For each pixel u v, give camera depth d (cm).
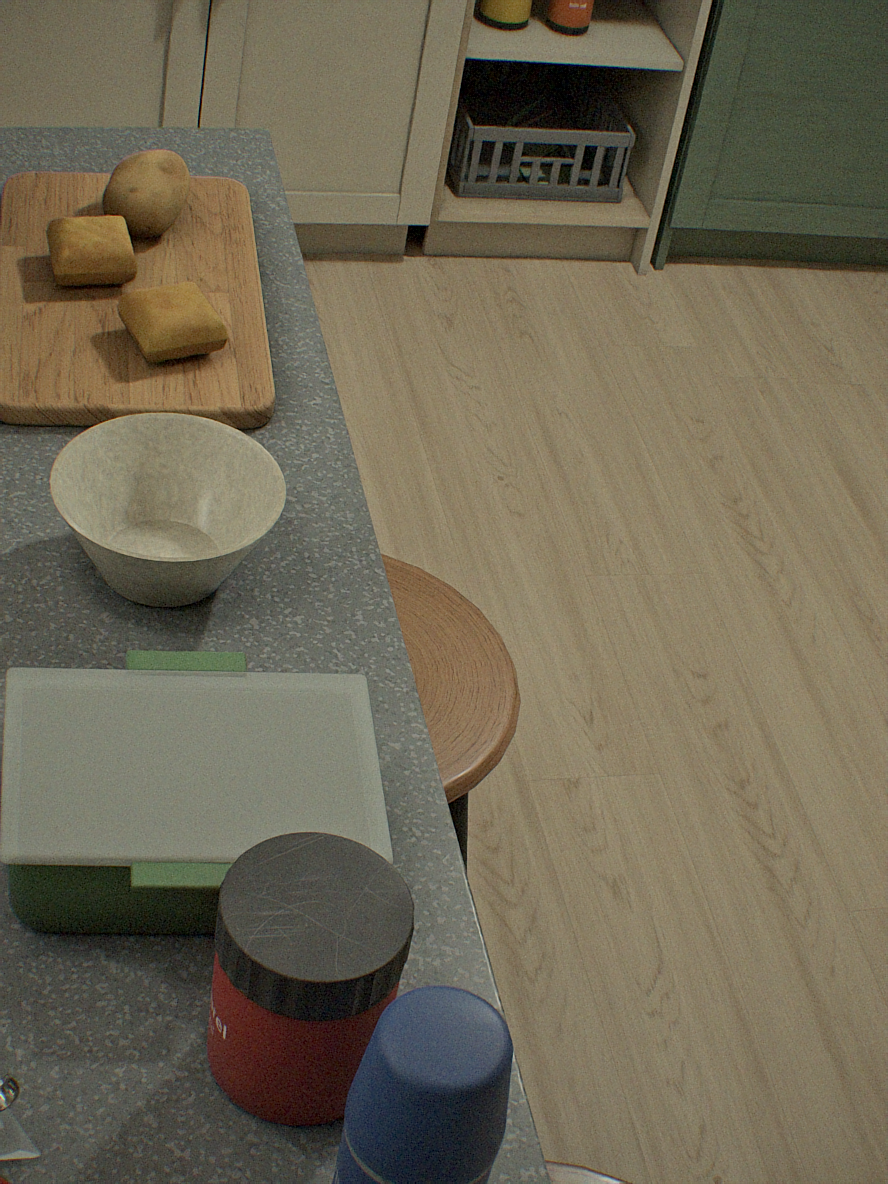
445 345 318.1
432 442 297.6
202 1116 96.2
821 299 349.1
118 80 296.6
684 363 325.3
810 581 286.3
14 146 165.9
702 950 229.9
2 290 145.3
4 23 285.4
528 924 229.1
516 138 326.2
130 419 127.0
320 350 148.6
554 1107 209.7
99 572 125.8
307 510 133.8
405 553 276.8
